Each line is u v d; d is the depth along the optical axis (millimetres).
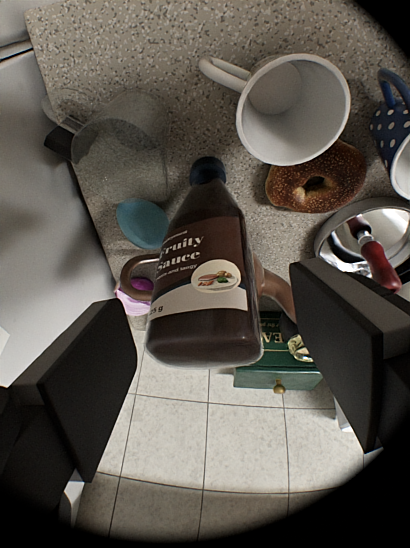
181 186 328
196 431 469
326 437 429
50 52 238
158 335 158
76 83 257
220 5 196
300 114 225
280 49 212
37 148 284
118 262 454
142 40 224
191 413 493
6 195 241
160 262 207
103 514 378
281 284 353
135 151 303
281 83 226
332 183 269
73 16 214
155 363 573
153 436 470
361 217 315
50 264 317
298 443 431
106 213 377
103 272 481
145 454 449
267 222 349
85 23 218
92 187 348
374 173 276
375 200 292
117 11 209
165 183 328
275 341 449
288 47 210
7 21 216
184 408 501
